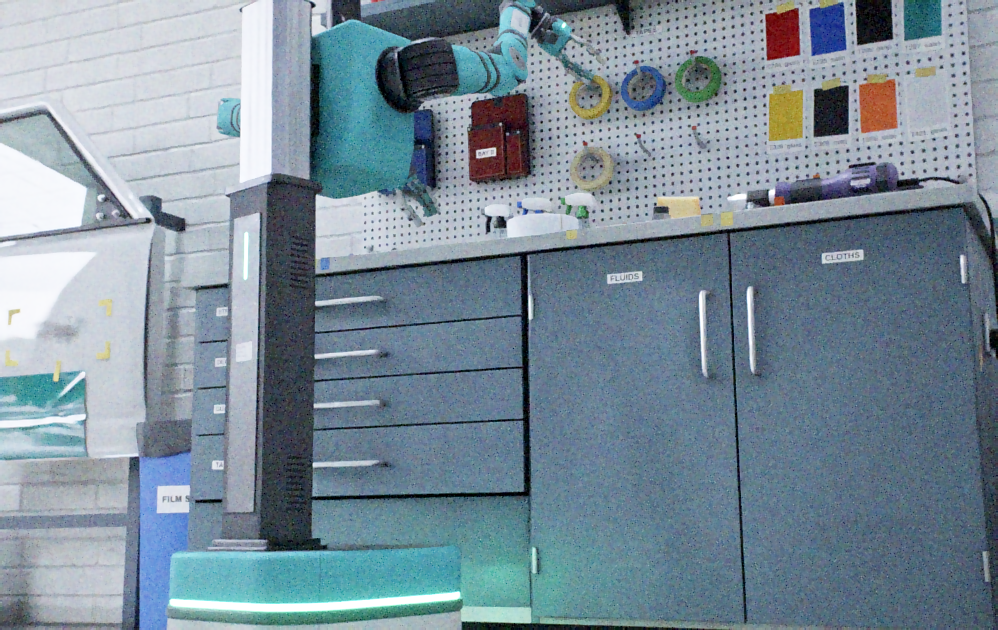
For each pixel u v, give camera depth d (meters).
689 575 2.424
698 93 3.267
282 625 2.035
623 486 2.505
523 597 2.585
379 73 2.360
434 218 3.621
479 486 2.644
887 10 3.143
